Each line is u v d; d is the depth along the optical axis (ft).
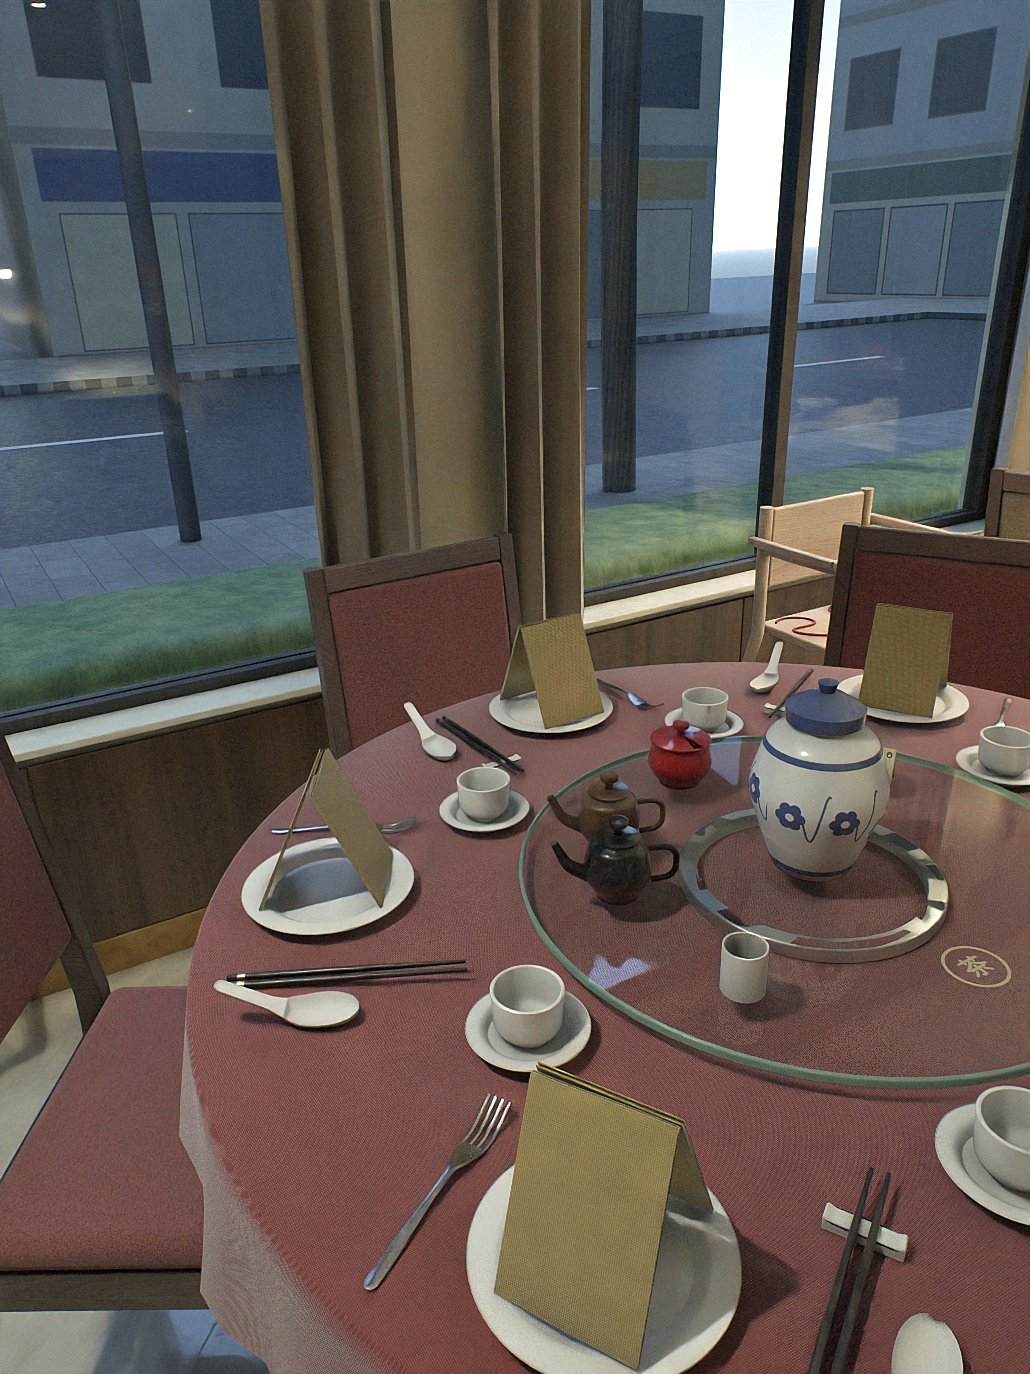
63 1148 4.105
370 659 6.408
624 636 8.879
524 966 3.241
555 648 5.219
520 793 4.554
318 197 6.245
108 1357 4.882
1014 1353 2.296
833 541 8.570
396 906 3.793
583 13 6.824
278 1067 3.143
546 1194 2.333
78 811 6.943
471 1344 2.340
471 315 7.239
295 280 6.278
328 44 6.092
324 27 5.973
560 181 7.013
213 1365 4.829
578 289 7.252
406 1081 3.074
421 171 6.740
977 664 6.538
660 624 9.044
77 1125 4.210
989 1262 2.495
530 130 6.727
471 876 4.066
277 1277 2.619
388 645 6.455
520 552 7.887
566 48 6.697
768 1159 2.781
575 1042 3.124
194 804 7.353
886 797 3.657
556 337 7.422
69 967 4.884
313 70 5.976
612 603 9.034
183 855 7.441
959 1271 2.475
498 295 6.960
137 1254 3.720
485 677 6.869
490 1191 2.643
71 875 7.066
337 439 6.807
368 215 6.424
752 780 3.782
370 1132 2.901
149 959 7.571
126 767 7.010
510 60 6.638
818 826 3.596
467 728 5.329
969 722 5.230
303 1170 2.790
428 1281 2.482
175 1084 4.397
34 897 4.520
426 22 6.462
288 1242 2.591
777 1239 2.561
